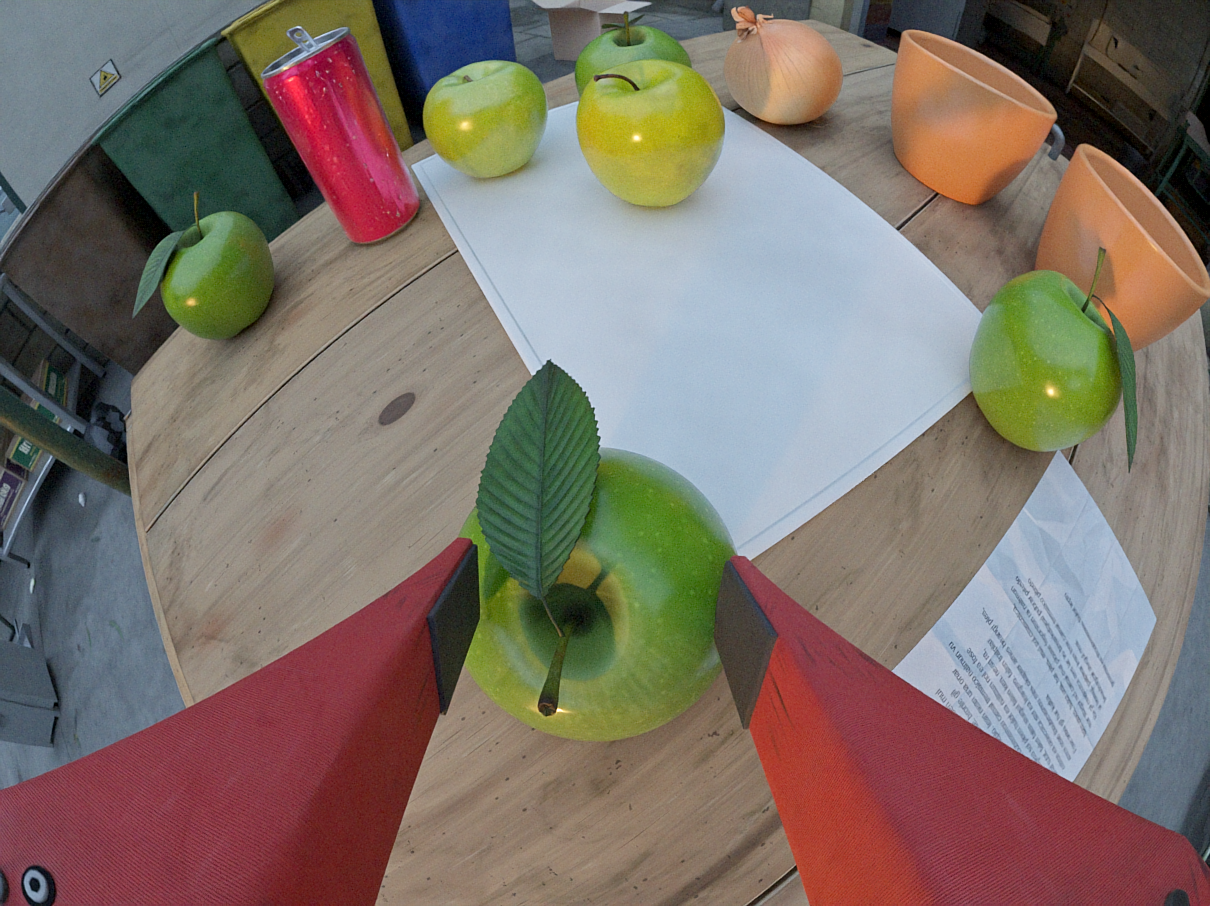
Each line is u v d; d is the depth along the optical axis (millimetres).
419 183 277
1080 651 131
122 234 860
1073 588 143
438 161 284
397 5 1022
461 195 262
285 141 1529
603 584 97
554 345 207
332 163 191
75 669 830
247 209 1232
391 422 199
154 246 1078
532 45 2181
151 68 1037
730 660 84
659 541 97
